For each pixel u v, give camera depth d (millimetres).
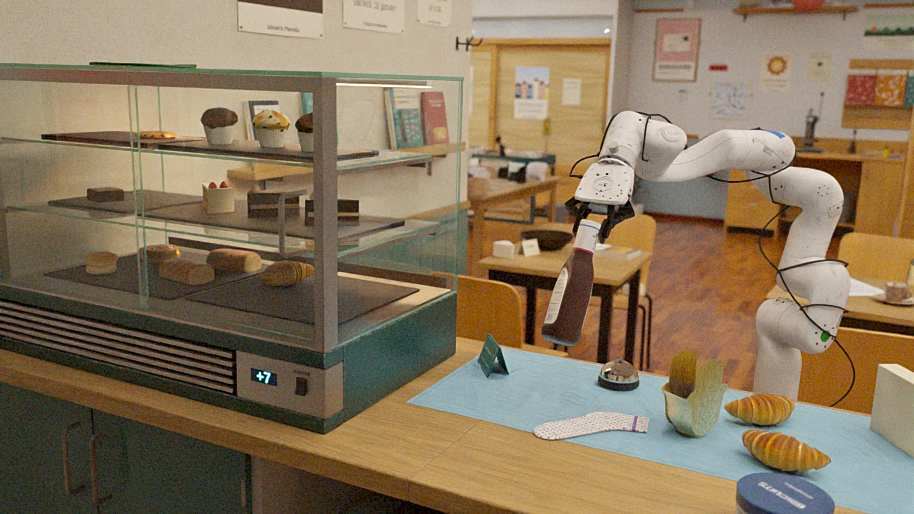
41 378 1647
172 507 1560
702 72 9136
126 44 2076
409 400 1564
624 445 1395
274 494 1504
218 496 1495
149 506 1591
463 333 3070
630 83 9530
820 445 1419
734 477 1293
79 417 1645
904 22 8165
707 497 1229
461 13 3662
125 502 1623
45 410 1693
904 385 1402
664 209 9601
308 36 2712
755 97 8926
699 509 1194
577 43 9137
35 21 1852
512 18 9582
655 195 9622
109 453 1620
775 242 8260
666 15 9210
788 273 1759
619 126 1637
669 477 1288
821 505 1075
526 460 1331
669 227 8978
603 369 1665
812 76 8626
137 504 1607
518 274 3596
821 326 1692
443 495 1233
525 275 3582
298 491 1571
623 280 3413
